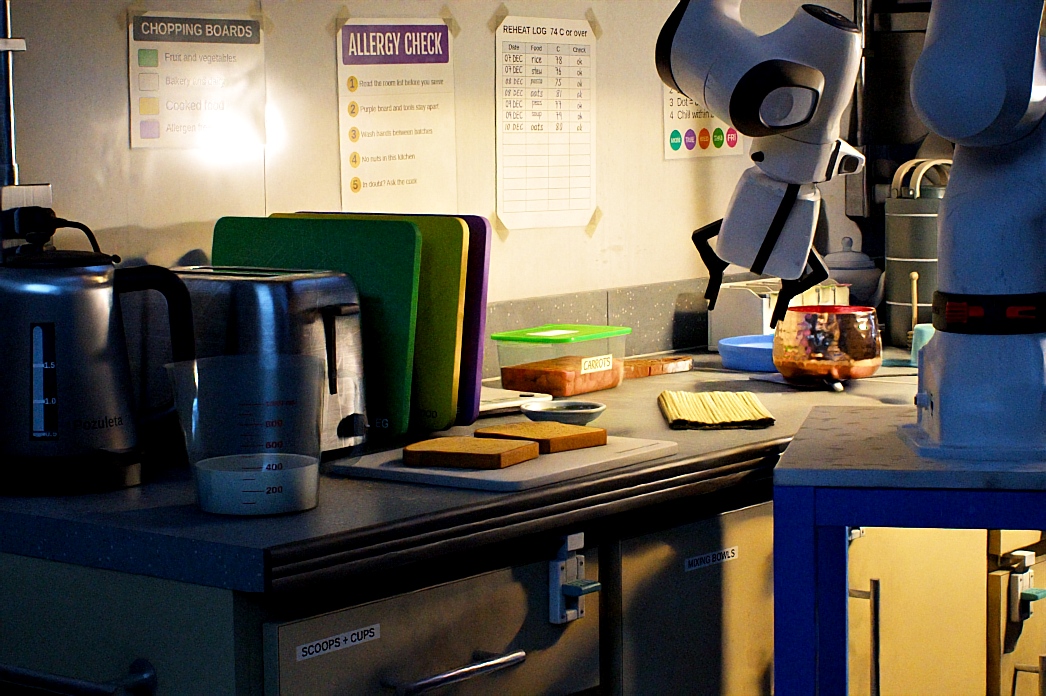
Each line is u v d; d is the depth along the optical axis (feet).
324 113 9.609
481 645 7.393
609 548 7.953
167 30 8.928
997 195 7.489
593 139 10.977
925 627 9.540
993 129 7.274
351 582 7.014
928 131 12.723
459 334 8.558
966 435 7.278
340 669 6.904
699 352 11.384
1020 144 7.585
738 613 8.494
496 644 7.450
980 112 7.209
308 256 8.626
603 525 7.953
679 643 8.220
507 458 7.686
